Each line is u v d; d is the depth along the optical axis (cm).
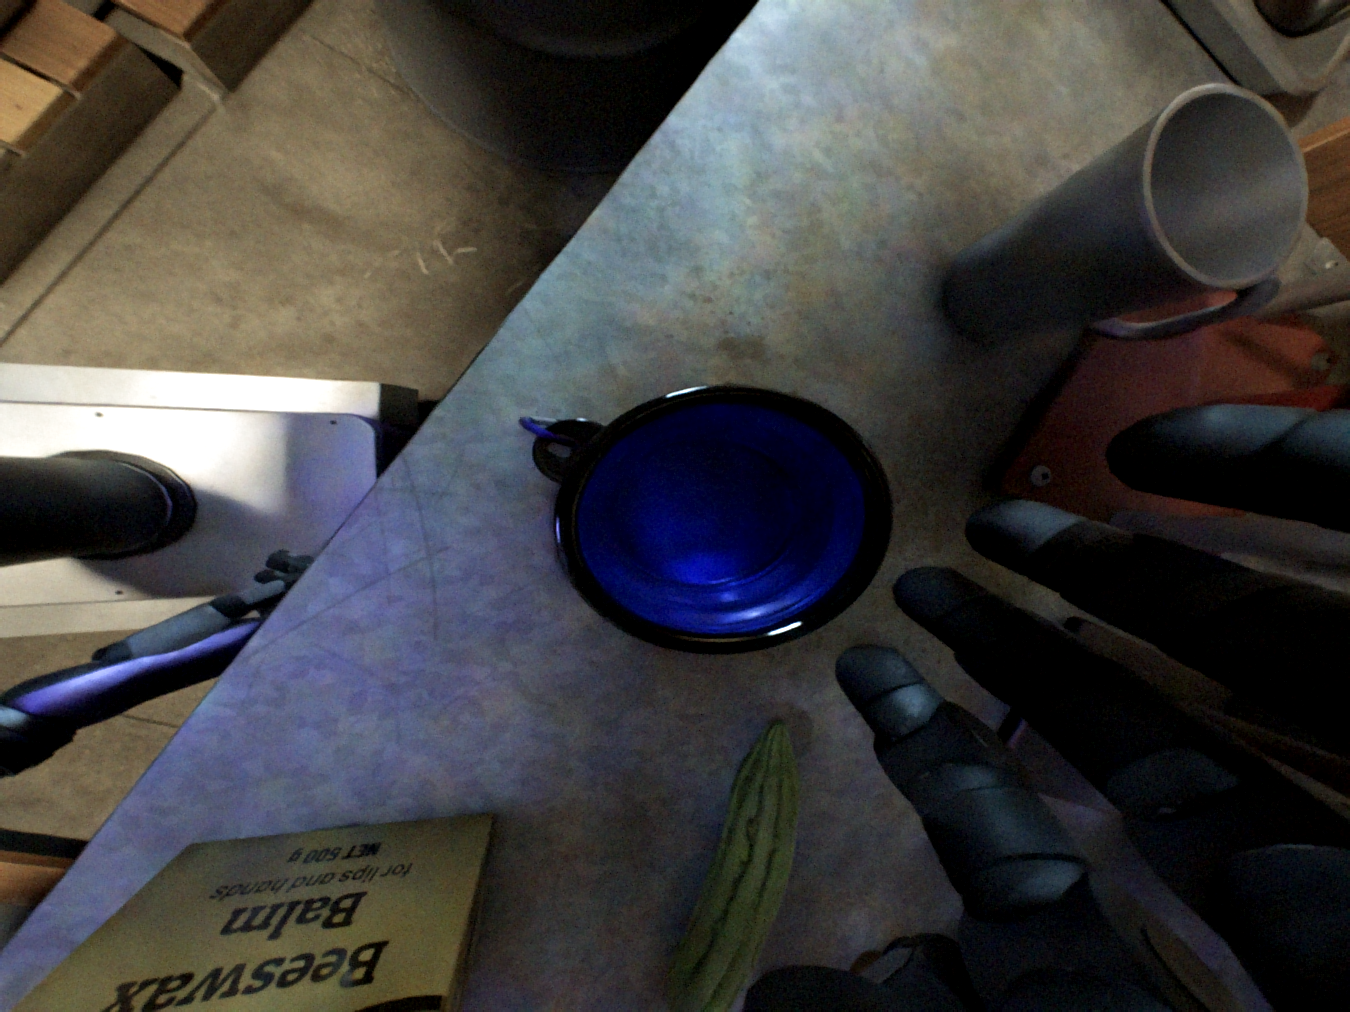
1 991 15.1
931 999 7.1
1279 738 20.1
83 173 73.5
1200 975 6.4
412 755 17.7
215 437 60.6
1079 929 6.5
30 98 65.0
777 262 19.7
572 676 19.1
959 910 26.3
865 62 19.9
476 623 17.9
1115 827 29.3
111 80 69.5
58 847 82.6
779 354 20.2
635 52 69.5
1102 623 27.2
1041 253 17.2
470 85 75.4
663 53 74.2
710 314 19.2
